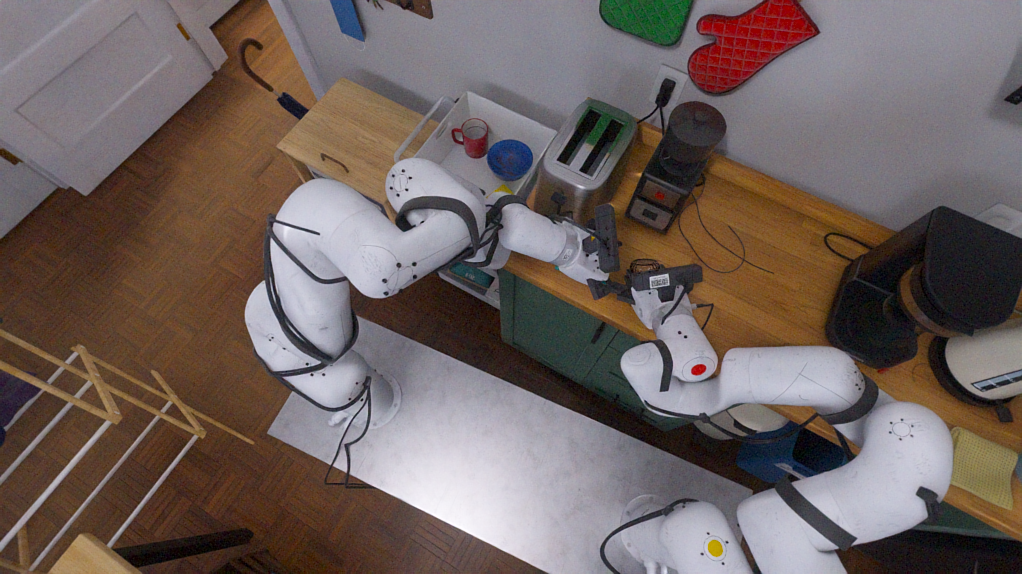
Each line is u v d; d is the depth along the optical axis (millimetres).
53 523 1763
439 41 1450
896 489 542
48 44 1884
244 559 1562
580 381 1833
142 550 1235
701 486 973
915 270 899
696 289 1155
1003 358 951
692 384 858
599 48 1179
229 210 2263
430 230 563
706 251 1194
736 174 1238
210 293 2106
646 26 1028
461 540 1753
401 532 1761
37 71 1893
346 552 1736
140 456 1852
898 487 541
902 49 856
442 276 2028
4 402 1480
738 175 1238
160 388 1950
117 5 2024
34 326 2043
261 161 2369
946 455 526
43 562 1716
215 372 1976
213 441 1875
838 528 577
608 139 1170
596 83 1274
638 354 813
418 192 605
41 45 1868
